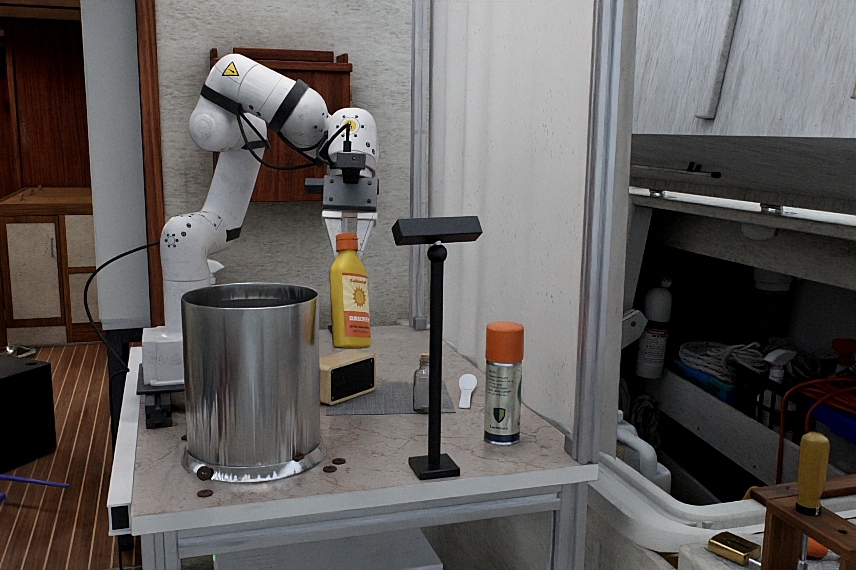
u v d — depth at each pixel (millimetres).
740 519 1321
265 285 1317
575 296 1347
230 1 2278
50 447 3460
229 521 1098
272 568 1540
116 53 2390
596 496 1424
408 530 1693
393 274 2560
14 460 3304
